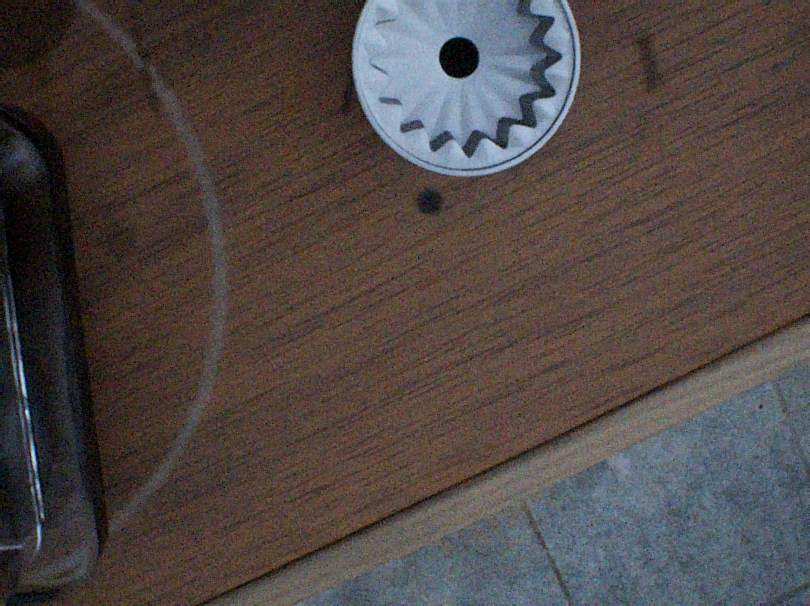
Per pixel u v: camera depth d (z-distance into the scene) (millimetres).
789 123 288
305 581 309
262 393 297
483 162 238
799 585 1307
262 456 300
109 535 303
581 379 300
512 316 295
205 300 291
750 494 1280
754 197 292
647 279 295
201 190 285
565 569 1289
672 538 1287
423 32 252
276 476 302
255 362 295
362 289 292
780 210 293
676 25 282
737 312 298
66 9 274
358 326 294
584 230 292
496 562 1283
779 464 1274
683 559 1293
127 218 286
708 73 285
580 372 299
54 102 279
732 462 1271
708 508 1281
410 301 293
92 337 292
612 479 1268
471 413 300
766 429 1264
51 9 274
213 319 292
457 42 280
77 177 283
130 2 275
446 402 299
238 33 277
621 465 1264
